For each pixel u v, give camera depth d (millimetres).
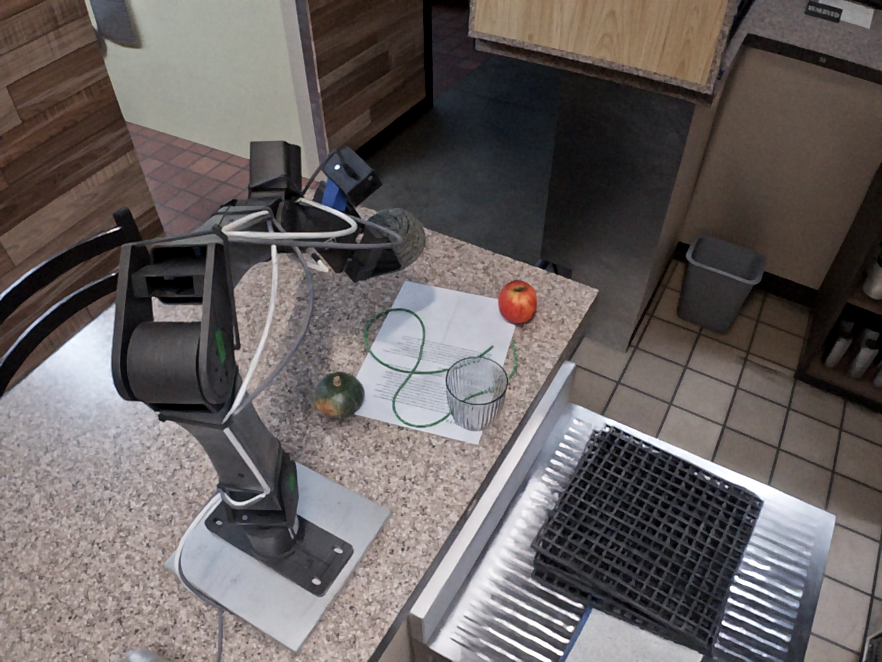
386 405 949
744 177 2388
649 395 2297
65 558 786
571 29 1688
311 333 1052
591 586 985
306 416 938
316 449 899
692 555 1001
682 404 2265
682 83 1617
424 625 939
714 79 1568
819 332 2142
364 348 1027
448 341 1033
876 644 1578
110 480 867
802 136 2161
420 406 946
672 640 954
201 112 3395
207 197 3210
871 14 2156
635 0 1556
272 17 2703
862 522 1914
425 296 1105
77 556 788
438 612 993
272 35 2773
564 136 1970
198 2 2860
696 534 1018
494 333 1043
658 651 969
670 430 2190
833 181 2200
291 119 3073
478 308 1083
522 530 1141
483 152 3435
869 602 1734
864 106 1971
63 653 702
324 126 2992
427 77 3616
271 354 1022
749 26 1988
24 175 1796
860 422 2182
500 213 3054
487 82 4025
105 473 874
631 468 1148
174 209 3149
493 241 2910
